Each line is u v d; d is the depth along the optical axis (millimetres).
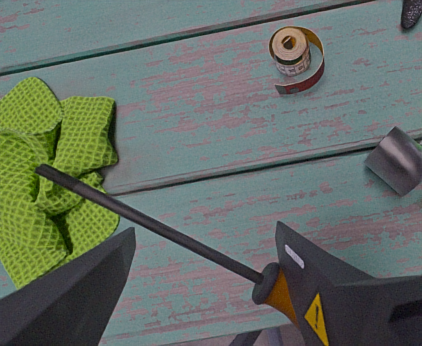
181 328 235
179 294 238
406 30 253
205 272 239
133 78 262
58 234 235
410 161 195
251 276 108
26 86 262
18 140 242
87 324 70
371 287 62
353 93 250
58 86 266
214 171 248
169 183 252
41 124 256
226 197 245
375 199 238
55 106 256
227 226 242
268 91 254
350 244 235
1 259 239
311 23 259
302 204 241
